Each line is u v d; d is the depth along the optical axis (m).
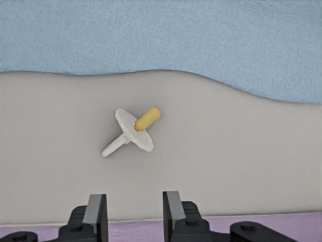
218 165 0.440
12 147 0.426
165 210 0.195
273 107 0.435
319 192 0.449
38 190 0.433
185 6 0.413
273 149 0.441
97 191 0.437
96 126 0.428
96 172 0.434
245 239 0.158
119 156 0.433
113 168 0.434
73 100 0.424
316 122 0.439
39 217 0.437
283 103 0.435
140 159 0.435
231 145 0.438
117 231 0.439
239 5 0.416
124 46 0.411
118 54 0.412
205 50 0.418
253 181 0.444
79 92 0.423
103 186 0.436
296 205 0.450
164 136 0.433
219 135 0.436
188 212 0.197
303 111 0.437
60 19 0.408
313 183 0.448
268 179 0.444
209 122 0.433
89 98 0.424
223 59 0.420
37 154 0.429
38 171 0.431
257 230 0.164
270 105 0.435
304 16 0.420
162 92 0.427
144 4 0.410
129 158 0.434
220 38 0.418
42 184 0.433
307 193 0.449
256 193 0.446
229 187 0.443
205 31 0.416
